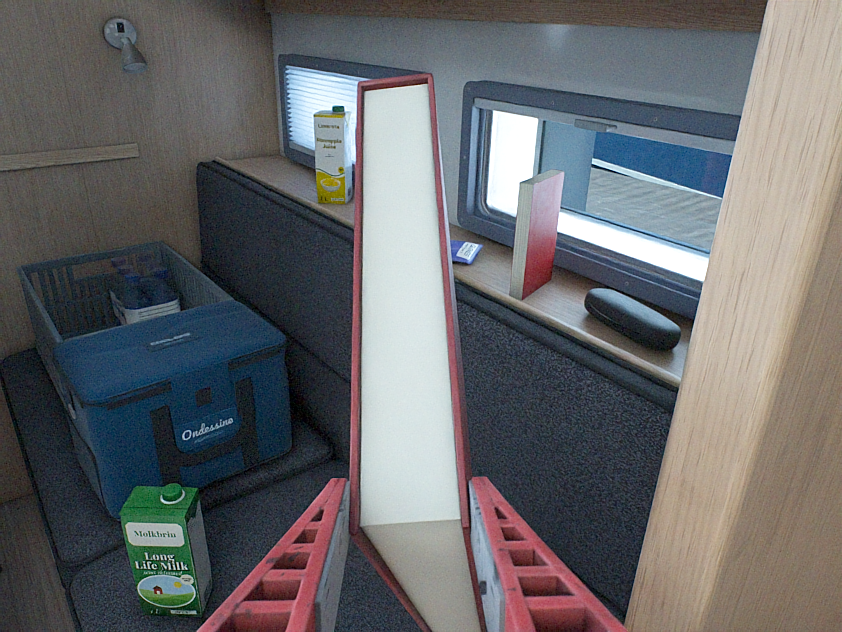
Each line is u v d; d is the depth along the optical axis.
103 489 1.085
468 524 0.156
